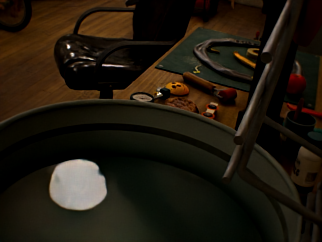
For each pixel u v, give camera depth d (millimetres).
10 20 4324
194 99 1209
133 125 823
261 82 428
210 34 1711
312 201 601
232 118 1142
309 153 841
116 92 3224
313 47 2894
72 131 797
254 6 6014
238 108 1196
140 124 823
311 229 549
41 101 2970
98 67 2100
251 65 1445
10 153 717
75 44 2384
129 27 4546
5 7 3888
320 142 829
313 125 974
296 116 966
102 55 2104
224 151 778
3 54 3575
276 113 836
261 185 465
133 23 2570
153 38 2355
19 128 721
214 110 1121
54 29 4233
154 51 2281
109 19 4702
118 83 2209
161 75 1321
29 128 739
